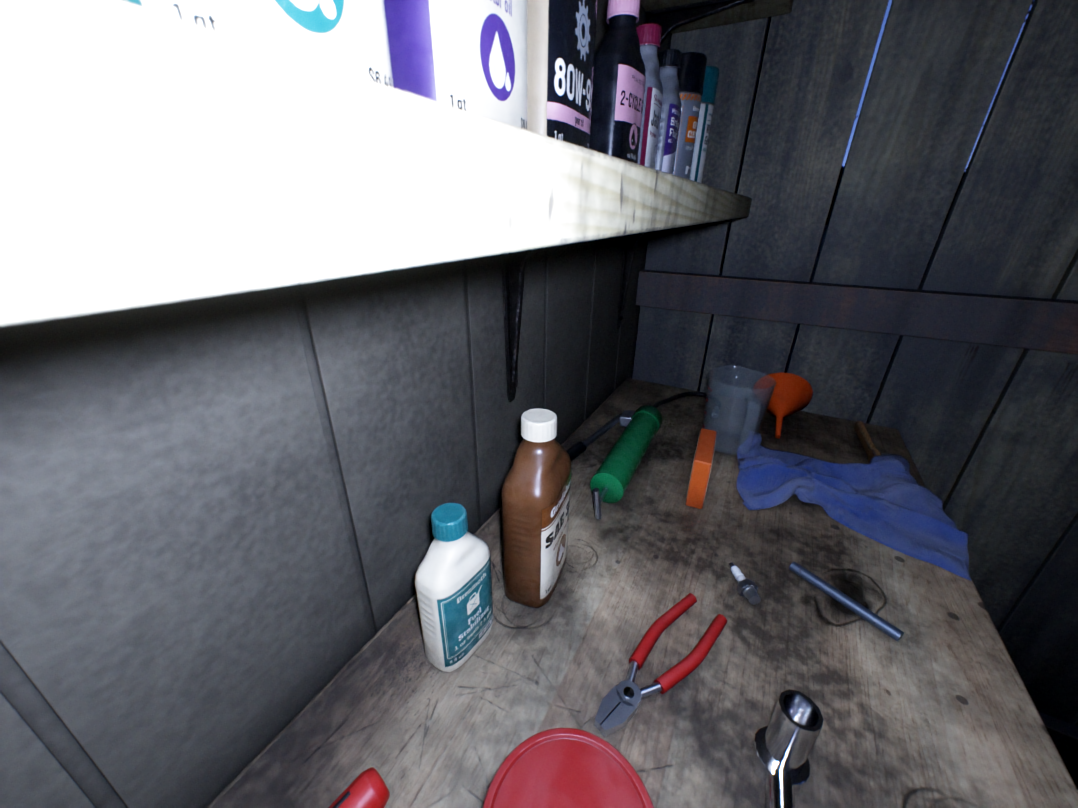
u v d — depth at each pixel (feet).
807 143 2.892
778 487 2.381
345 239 0.292
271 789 1.145
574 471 2.523
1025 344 2.661
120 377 0.794
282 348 1.047
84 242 0.185
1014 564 3.212
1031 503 3.031
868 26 2.574
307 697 1.358
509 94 0.866
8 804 0.791
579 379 2.900
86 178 0.181
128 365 0.800
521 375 2.157
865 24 2.576
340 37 0.558
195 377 0.898
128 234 0.196
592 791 0.953
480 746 1.237
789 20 2.722
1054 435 2.845
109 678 0.882
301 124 0.252
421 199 0.343
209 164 0.217
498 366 1.945
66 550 0.781
